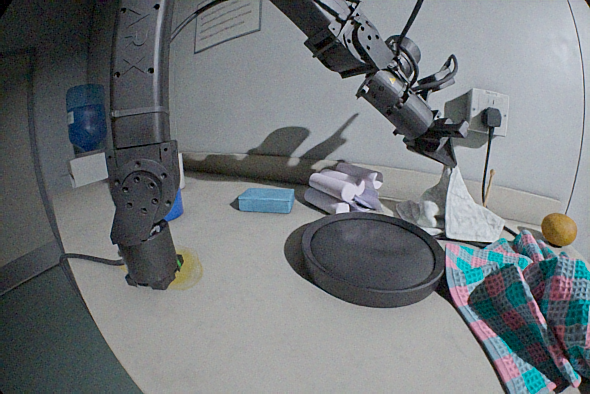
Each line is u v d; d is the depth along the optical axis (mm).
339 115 469
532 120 265
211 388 101
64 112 1131
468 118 326
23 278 845
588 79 132
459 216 278
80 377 496
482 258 208
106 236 269
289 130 539
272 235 302
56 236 1212
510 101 281
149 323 142
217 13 499
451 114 357
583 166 209
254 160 601
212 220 344
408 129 263
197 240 281
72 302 915
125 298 162
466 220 271
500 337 111
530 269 126
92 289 161
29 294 779
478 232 257
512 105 281
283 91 509
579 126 192
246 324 157
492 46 257
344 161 502
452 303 165
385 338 142
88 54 1140
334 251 237
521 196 313
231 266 231
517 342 100
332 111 473
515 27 207
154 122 142
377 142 452
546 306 93
